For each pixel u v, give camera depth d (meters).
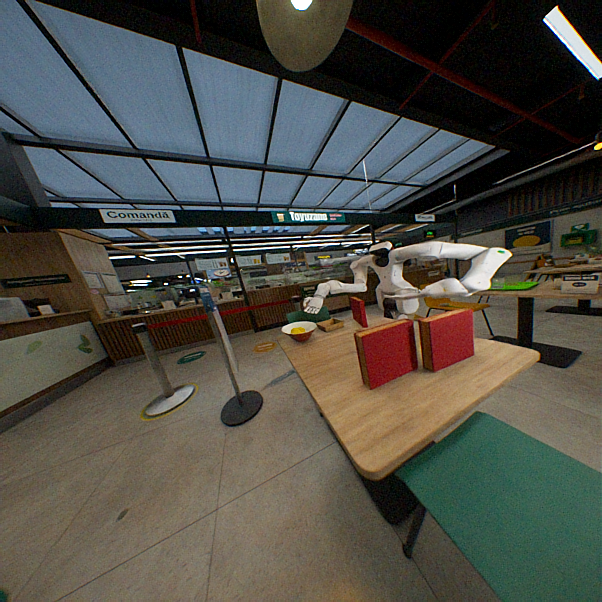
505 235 5.042
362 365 0.403
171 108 2.023
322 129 2.605
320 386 0.434
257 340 2.383
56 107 1.855
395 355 0.414
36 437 1.086
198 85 1.836
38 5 1.230
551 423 0.735
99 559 0.523
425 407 0.328
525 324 1.239
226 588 0.441
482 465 0.382
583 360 1.090
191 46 1.293
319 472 0.673
